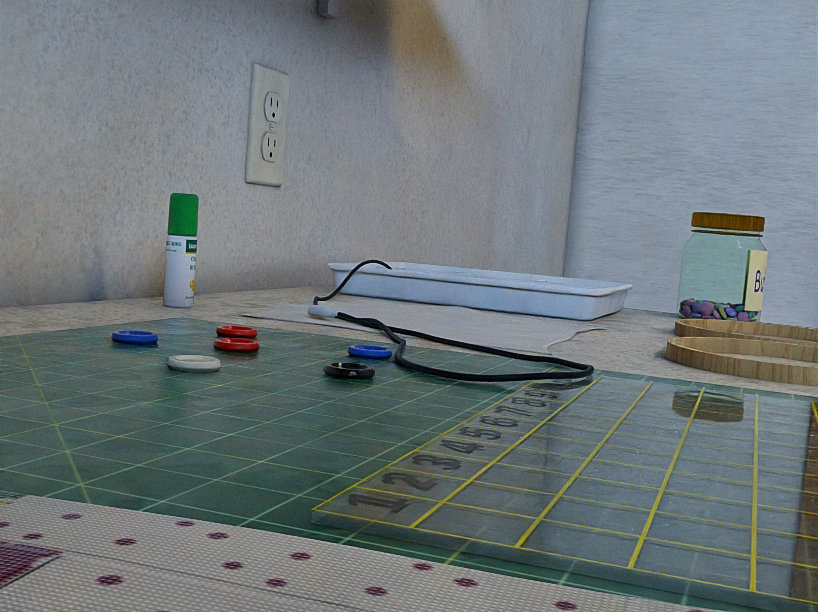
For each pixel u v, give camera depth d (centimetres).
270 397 40.0
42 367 42.7
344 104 114.7
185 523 19.1
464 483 27.7
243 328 59.4
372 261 100.0
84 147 74.5
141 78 79.8
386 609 15.9
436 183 145.9
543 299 92.2
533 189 198.1
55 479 26.1
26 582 15.8
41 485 25.5
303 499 26.1
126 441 30.8
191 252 74.4
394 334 65.2
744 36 215.3
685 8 219.5
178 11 83.5
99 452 29.2
